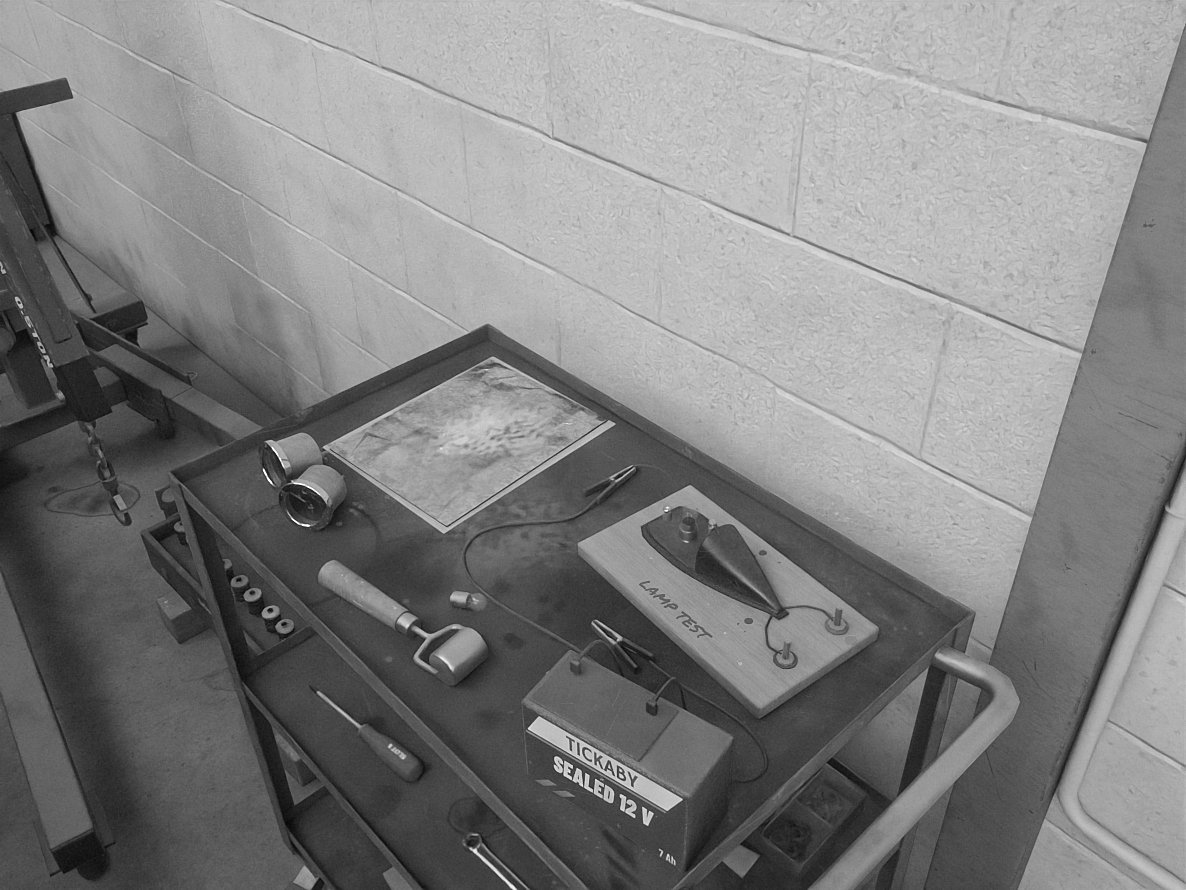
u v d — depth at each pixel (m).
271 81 1.960
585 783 0.836
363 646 1.004
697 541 1.078
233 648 1.362
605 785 0.820
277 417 2.668
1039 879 1.351
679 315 1.403
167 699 1.977
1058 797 1.270
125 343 2.568
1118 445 0.977
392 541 1.117
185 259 2.701
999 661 1.194
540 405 1.299
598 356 1.574
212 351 2.858
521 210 1.561
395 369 1.341
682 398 1.471
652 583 1.039
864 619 0.998
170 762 1.869
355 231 1.969
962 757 0.868
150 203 2.719
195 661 2.048
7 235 1.882
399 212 1.826
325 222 2.044
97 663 2.049
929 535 1.241
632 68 1.275
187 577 1.995
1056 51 0.907
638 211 1.375
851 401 1.243
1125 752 1.168
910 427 1.195
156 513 2.389
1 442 2.358
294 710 1.348
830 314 1.211
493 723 0.931
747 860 1.166
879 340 1.175
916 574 1.283
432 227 1.762
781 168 1.173
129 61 2.417
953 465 1.172
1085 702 1.153
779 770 0.889
